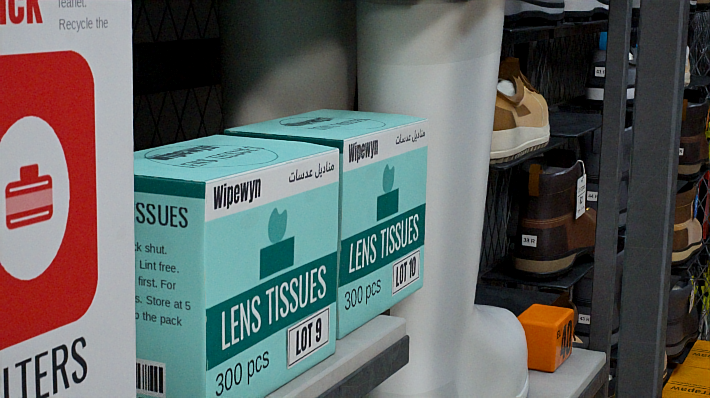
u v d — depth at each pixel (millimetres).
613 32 1184
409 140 776
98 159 463
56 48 434
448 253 862
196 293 544
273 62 868
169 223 544
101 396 480
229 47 882
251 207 572
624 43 1181
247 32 867
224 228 554
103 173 467
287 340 621
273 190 591
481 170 876
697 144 2636
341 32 896
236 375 574
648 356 719
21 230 426
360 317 727
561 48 2160
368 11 833
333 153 649
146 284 554
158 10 1025
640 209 708
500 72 1423
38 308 439
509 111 1342
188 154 610
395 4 816
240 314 573
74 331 460
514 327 1054
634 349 722
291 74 873
